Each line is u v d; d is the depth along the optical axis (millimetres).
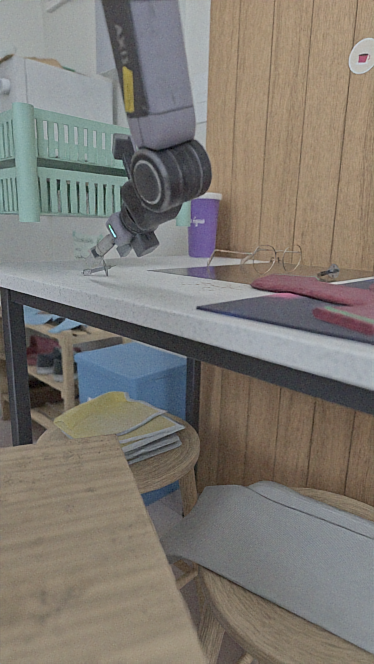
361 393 335
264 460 1167
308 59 911
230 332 351
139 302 435
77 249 1785
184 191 403
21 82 1219
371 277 732
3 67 1245
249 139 1042
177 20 350
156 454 751
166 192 391
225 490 635
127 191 442
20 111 566
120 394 878
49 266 767
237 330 345
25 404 828
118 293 488
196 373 1164
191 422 1194
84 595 287
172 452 763
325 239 946
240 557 514
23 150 578
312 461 1060
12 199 640
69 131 627
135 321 438
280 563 505
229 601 462
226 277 668
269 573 492
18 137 574
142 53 343
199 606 894
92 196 673
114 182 696
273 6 946
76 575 303
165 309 404
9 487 401
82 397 1393
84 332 1463
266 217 1043
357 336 305
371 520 598
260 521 572
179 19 352
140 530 349
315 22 888
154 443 762
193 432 839
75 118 630
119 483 412
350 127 871
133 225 475
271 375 393
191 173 398
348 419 975
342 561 508
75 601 282
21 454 459
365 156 860
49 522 356
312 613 445
